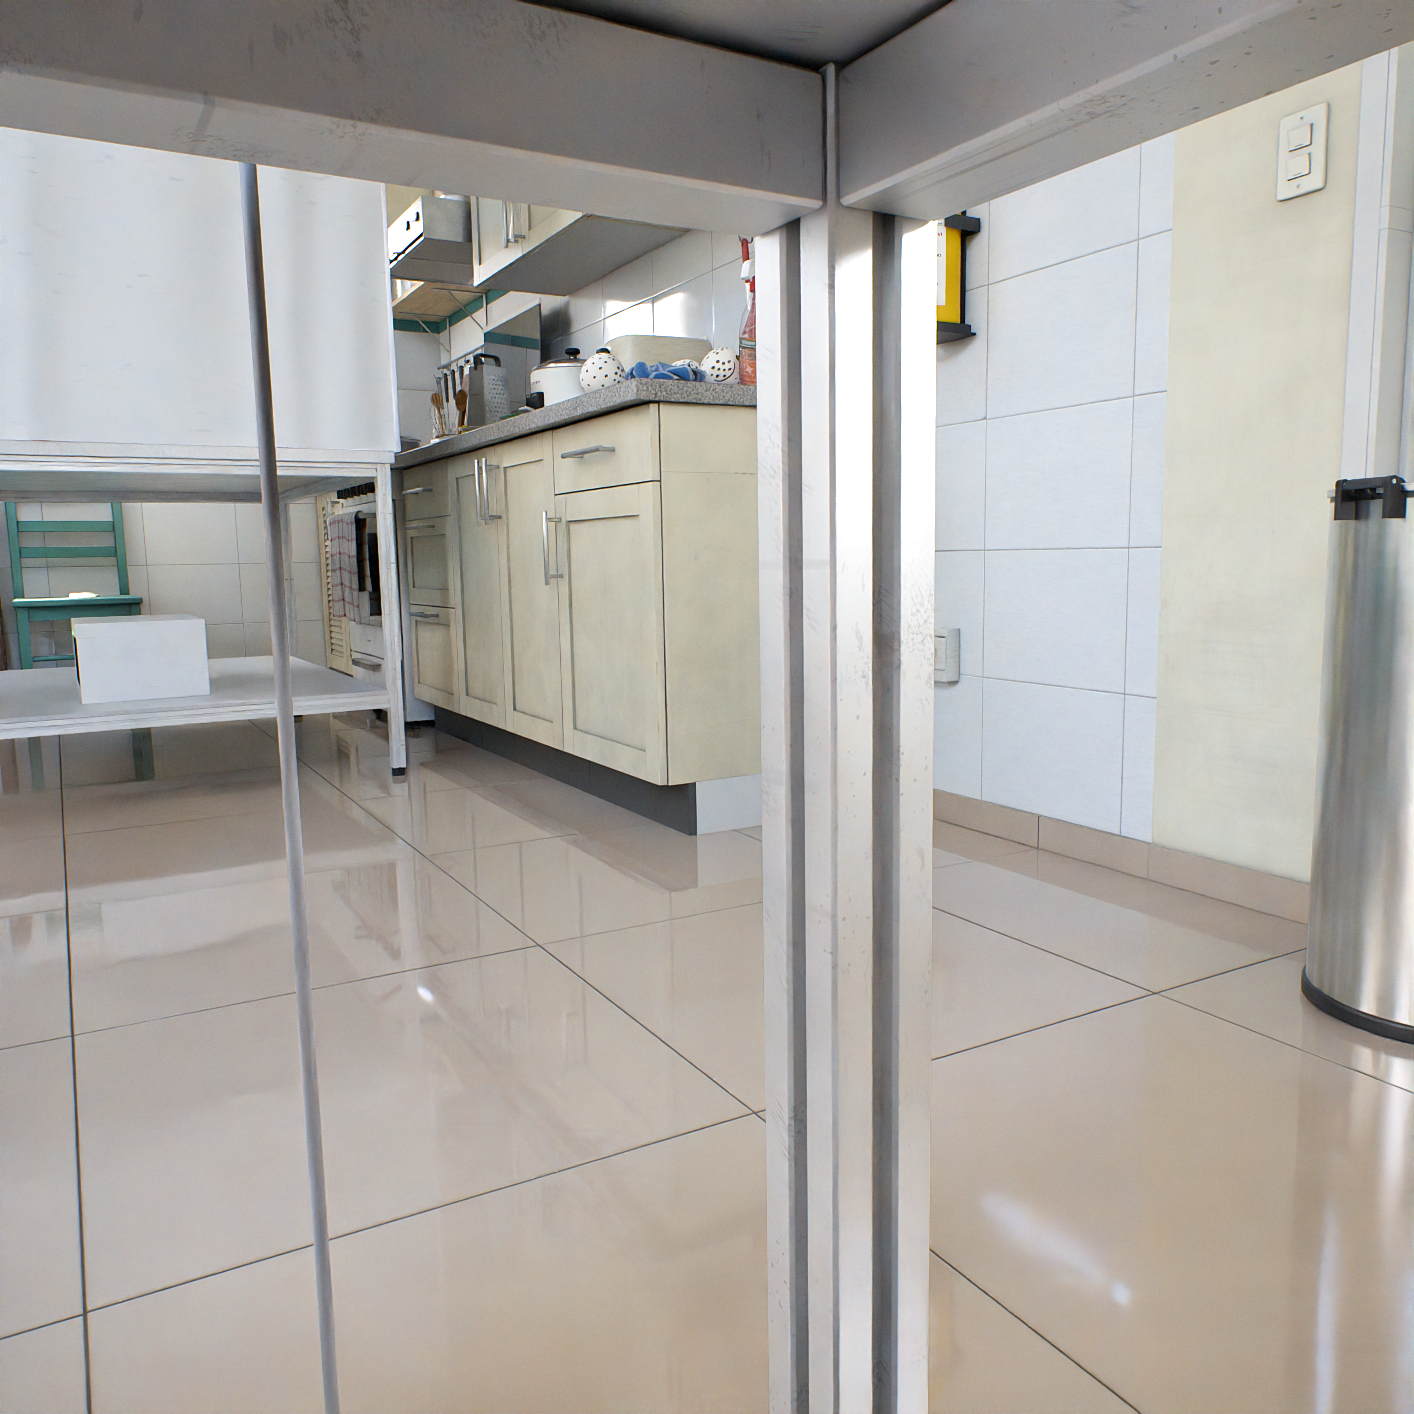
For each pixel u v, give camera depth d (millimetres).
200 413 2695
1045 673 2151
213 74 238
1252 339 1731
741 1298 883
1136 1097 1194
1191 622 1864
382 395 2906
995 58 264
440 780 2976
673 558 2252
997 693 2265
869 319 328
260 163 275
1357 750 1333
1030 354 2118
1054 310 2060
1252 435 1744
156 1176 1074
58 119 246
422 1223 990
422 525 3446
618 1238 963
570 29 276
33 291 2505
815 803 347
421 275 4224
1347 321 1604
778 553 353
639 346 2724
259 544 4886
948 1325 848
